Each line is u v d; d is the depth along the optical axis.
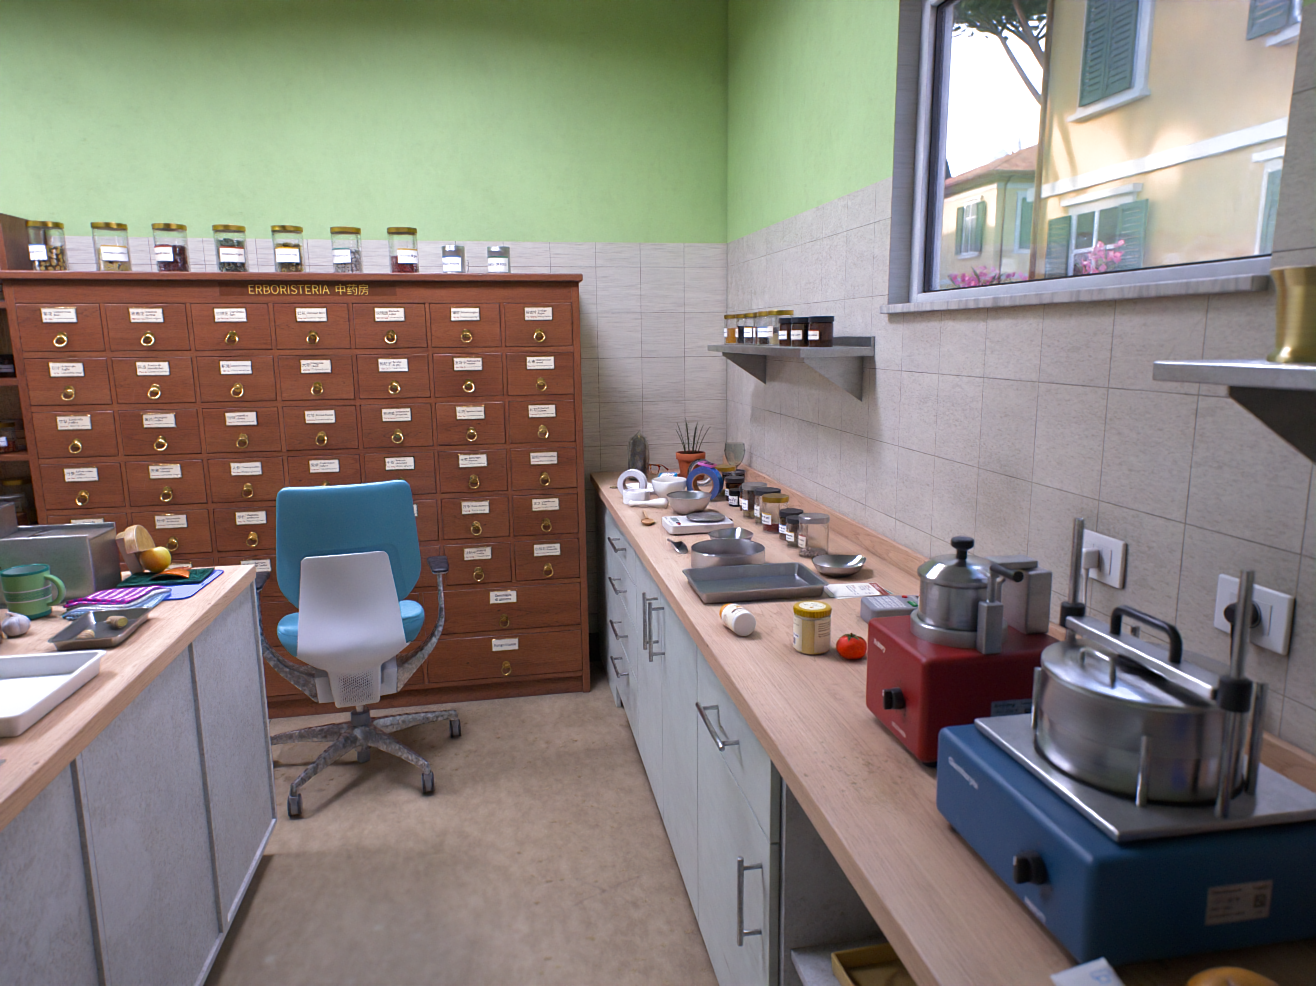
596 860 2.539
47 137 3.405
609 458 4.028
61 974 1.374
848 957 1.434
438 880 2.457
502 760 3.141
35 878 1.310
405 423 3.390
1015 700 1.254
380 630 2.797
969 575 1.262
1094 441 1.569
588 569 4.103
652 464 4.023
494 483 3.493
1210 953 0.890
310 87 3.537
